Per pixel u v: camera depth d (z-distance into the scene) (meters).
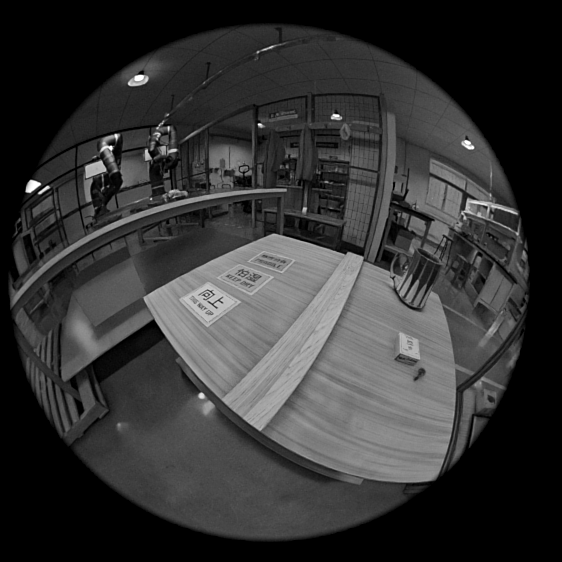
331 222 1.558
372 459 0.078
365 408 0.142
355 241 1.776
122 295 0.690
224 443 0.418
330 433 0.123
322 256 0.497
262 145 5.273
